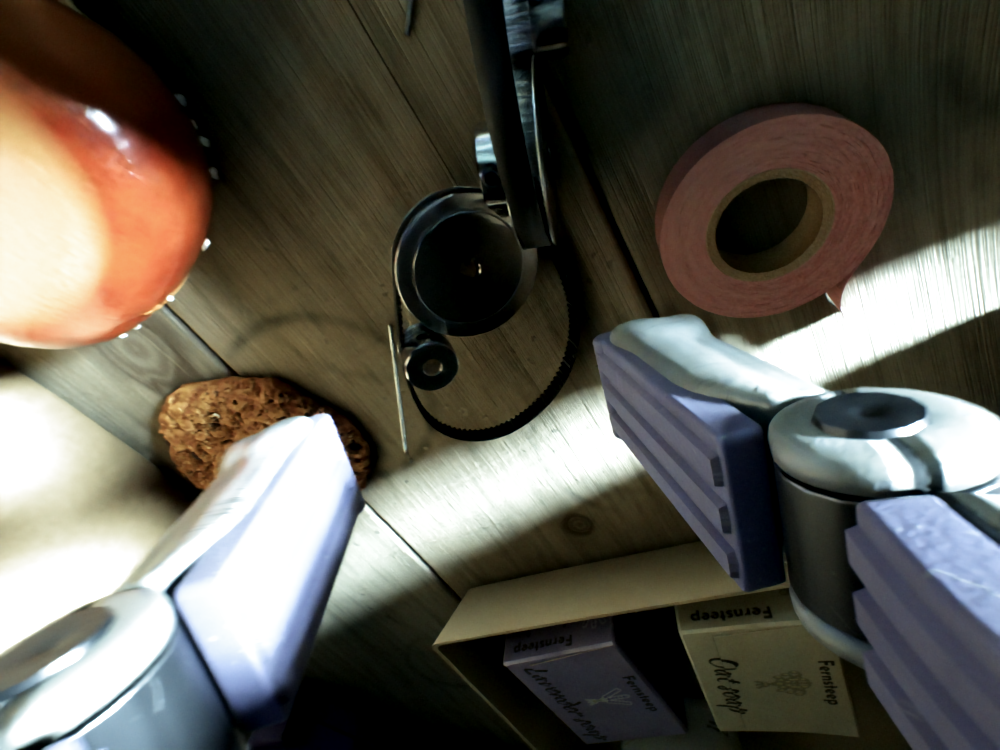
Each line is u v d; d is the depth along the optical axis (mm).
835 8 133
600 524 248
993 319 173
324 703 372
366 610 311
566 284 173
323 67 150
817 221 151
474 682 276
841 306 175
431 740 406
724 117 147
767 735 339
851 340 181
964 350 180
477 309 166
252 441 69
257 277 191
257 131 162
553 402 210
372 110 155
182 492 258
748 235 164
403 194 168
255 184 171
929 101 142
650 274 175
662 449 57
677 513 239
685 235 153
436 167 162
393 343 195
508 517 252
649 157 154
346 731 372
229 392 214
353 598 305
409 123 156
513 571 276
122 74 125
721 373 52
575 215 166
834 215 146
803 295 160
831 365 188
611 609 227
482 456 231
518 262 163
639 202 162
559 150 156
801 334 182
